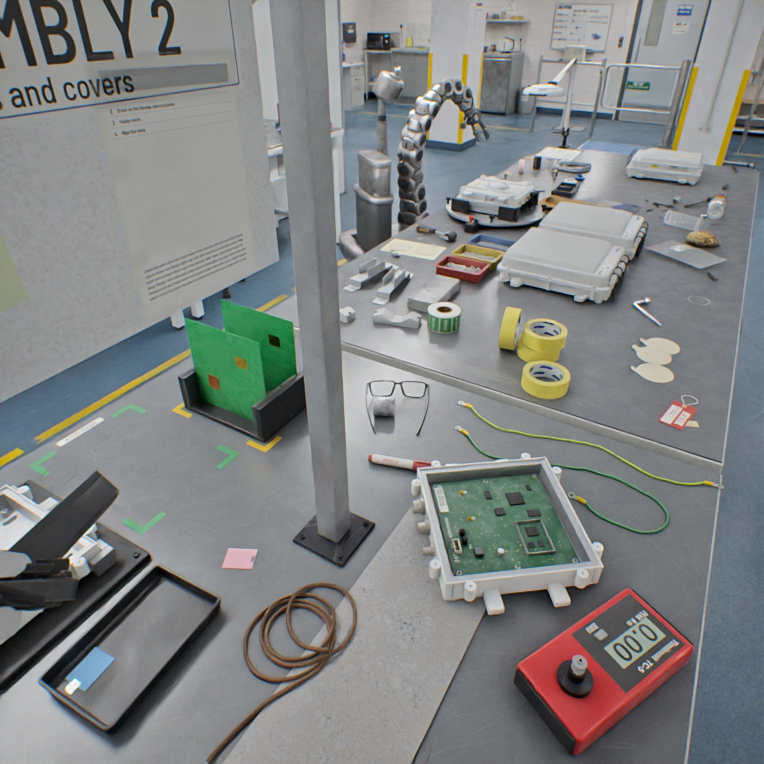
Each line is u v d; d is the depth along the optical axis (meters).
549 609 0.835
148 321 0.510
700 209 2.482
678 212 2.442
